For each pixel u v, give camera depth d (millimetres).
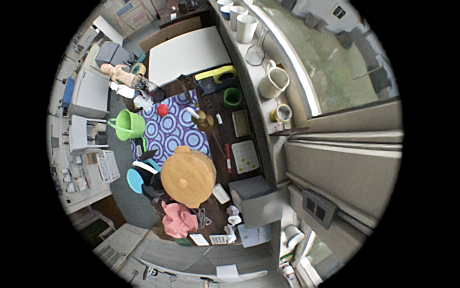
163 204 462
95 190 795
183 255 764
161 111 449
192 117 349
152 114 511
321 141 182
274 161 326
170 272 302
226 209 494
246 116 479
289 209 316
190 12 526
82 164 632
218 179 501
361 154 63
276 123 328
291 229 274
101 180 1054
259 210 299
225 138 508
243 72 570
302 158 230
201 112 351
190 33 515
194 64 504
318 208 131
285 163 323
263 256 635
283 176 321
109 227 924
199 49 508
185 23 590
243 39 310
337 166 115
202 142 506
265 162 623
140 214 1197
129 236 790
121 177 1223
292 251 299
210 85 503
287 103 330
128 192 1213
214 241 467
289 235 251
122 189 1214
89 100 714
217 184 488
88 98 686
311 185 190
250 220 298
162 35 617
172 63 505
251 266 525
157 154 504
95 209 1149
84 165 718
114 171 1120
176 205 491
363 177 52
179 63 505
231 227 452
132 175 362
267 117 329
